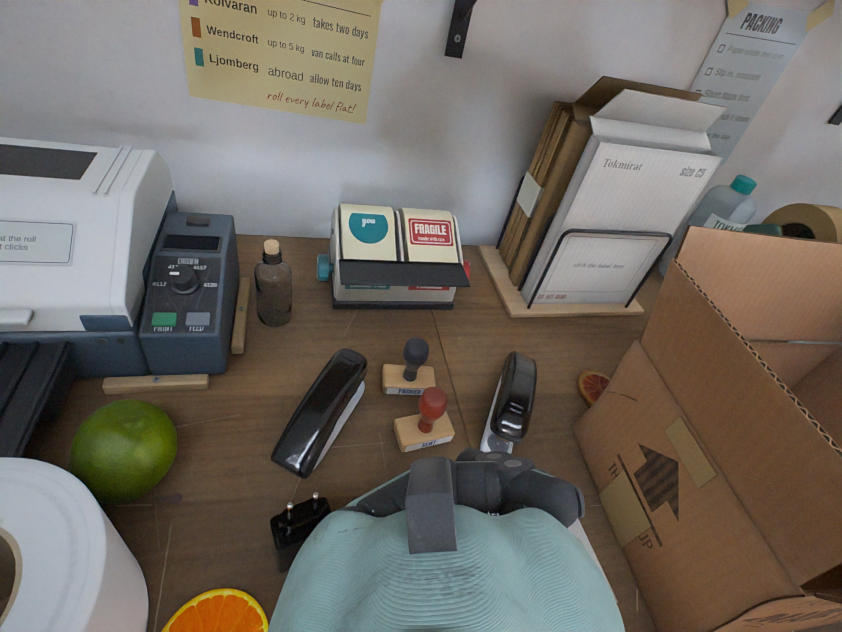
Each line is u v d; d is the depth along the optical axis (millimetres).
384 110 556
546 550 136
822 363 467
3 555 256
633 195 517
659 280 745
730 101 648
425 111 567
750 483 278
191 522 344
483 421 468
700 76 611
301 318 519
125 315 365
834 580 416
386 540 134
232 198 594
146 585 311
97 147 418
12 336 356
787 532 255
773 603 280
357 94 534
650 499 367
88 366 394
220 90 501
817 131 723
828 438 220
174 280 395
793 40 603
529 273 597
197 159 549
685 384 329
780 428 246
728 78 622
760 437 263
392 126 572
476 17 505
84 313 356
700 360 306
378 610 111
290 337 495
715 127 674
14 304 338
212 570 325
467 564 121
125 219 371
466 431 456
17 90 463
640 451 381
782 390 241
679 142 507
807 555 243
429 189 647
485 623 105
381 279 489
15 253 343
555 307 617
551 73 567
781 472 251
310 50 492
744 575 290
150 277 408
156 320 388
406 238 539
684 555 332
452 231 554
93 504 247
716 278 368
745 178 650
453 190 656
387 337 525
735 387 276
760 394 257
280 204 614
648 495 369
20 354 355
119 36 450
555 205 547
